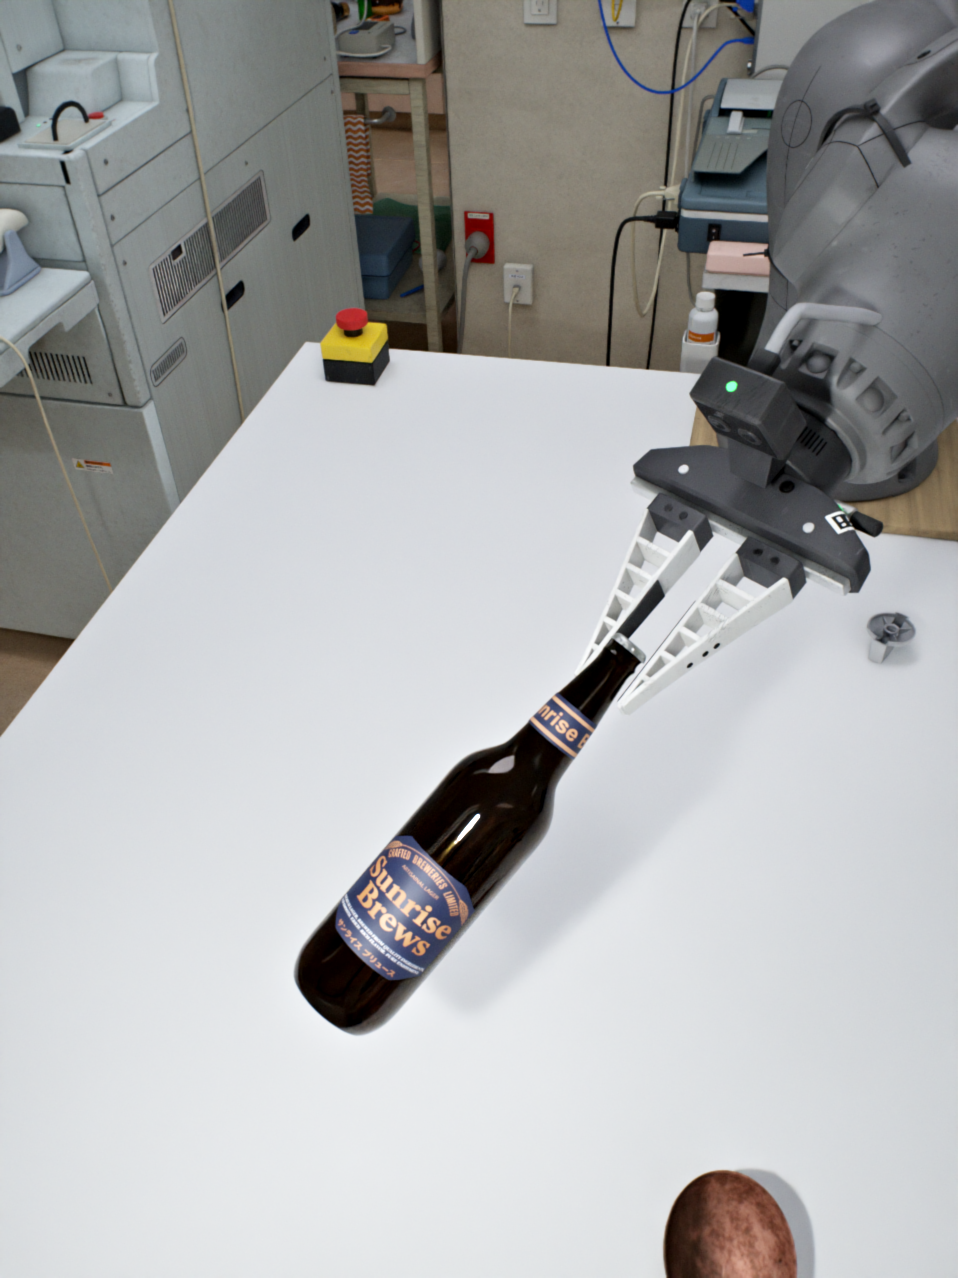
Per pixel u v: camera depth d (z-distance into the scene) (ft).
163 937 2.588
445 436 4.249
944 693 3.103
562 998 2.432
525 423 4.301
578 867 2.697
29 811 2.895
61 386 5.402
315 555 3.699
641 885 2.650
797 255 1.937
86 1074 2.338
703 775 2.906
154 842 2.802
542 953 2.519
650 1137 2.195
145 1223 2.106
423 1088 2.288
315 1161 2.183
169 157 5.273
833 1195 2.100
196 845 2.790
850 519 1.800
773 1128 2.200
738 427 1.700
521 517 3.823
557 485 3.966
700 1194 2.017
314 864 2.732
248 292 6.276
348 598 3.520
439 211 10.471
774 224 3.418
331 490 3.993
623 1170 2.149
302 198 6.803
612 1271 2.014
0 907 2.668
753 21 6.945
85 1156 2.207
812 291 1.900
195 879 2.710
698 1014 2.392
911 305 1.784
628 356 8.679
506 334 8.824
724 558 3.607
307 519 3.860
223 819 2.851
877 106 1.827
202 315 5.800
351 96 14.530
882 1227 2.054
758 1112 2.225
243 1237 2.081
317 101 6.814
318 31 6.685
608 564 3.605
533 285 8.460
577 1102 2.254
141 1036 2.399
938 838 2.724
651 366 8.685
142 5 4.943
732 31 7.011
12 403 5.558
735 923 2.561
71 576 6.316
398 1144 2.202
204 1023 2.417
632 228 6.171
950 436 4.046
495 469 4.060
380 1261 2.041
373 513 3.874
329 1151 2.197
